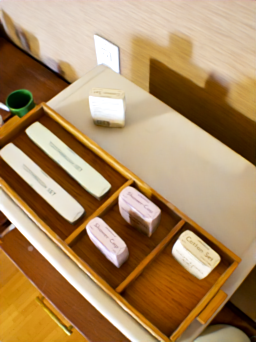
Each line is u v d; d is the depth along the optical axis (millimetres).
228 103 550
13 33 998
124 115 470
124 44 640
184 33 506
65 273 400
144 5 521
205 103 594
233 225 422
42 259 704
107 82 543
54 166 462
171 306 370
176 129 495
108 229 347
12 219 436
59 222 423
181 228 408
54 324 1397
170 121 502
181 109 662
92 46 729
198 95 593
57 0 688
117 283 385
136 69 674
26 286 1479
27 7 808
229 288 383
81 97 529
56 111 516
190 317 343
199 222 425
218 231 418
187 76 577
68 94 532
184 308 369
